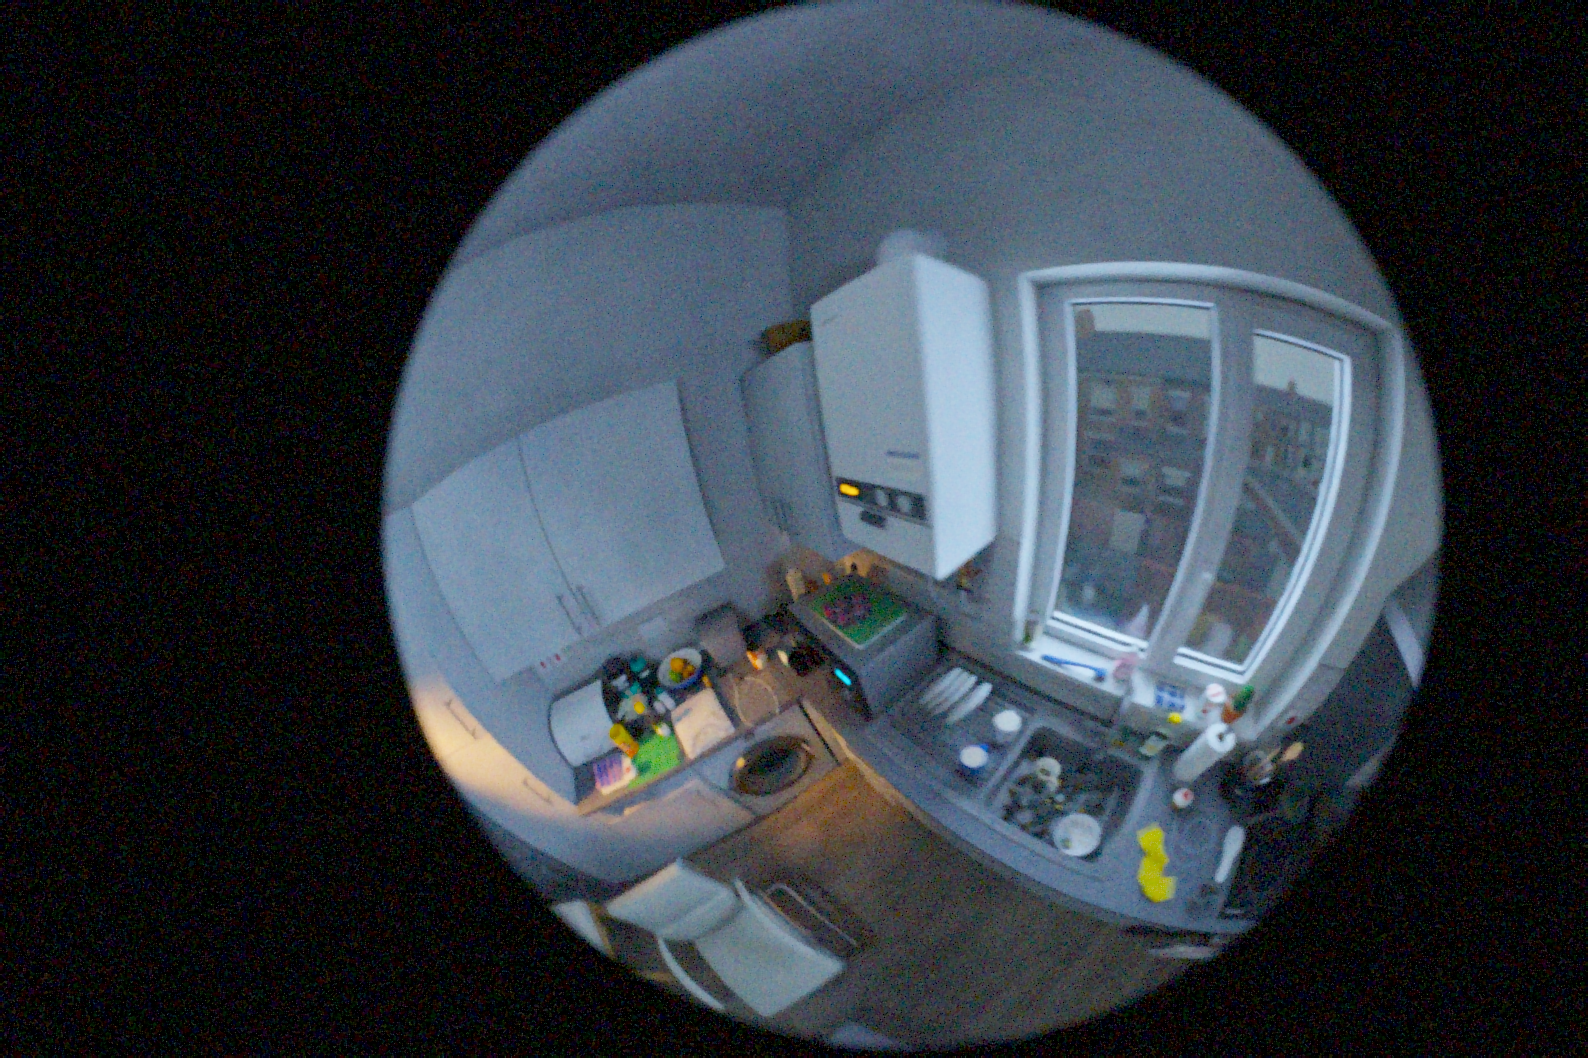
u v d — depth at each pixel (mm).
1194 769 450
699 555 958
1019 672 1050
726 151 430
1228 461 466
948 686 908
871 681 905
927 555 721
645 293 727
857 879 818
